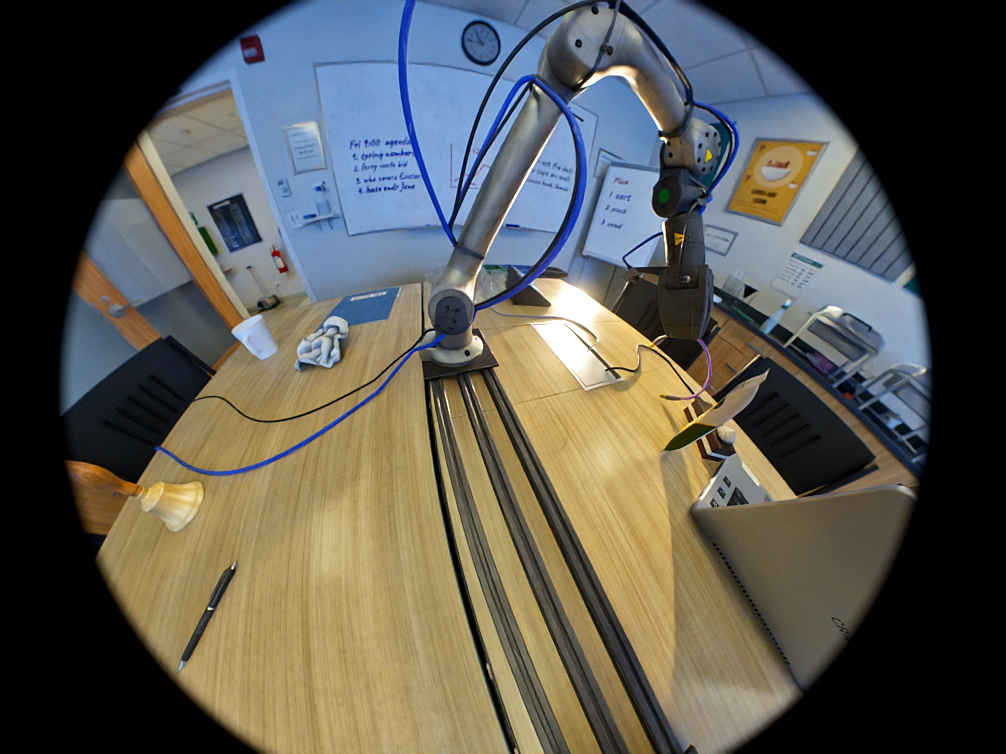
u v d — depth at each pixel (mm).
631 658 77
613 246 1466
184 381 281
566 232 125
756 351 711
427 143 832
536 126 114
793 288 563
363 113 561
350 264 1293
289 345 382
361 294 610
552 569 153
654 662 76
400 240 1316
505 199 173
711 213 892
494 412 291
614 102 721
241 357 339
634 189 1081
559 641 95
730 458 225
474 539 159
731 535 119
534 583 132
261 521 135
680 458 243
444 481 215
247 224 1418
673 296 242
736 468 211
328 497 178
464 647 100
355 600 113
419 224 1264
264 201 1358
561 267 1957
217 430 194
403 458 229
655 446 260
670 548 156
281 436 218
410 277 1584
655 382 374
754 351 723
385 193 1003
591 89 652
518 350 407
